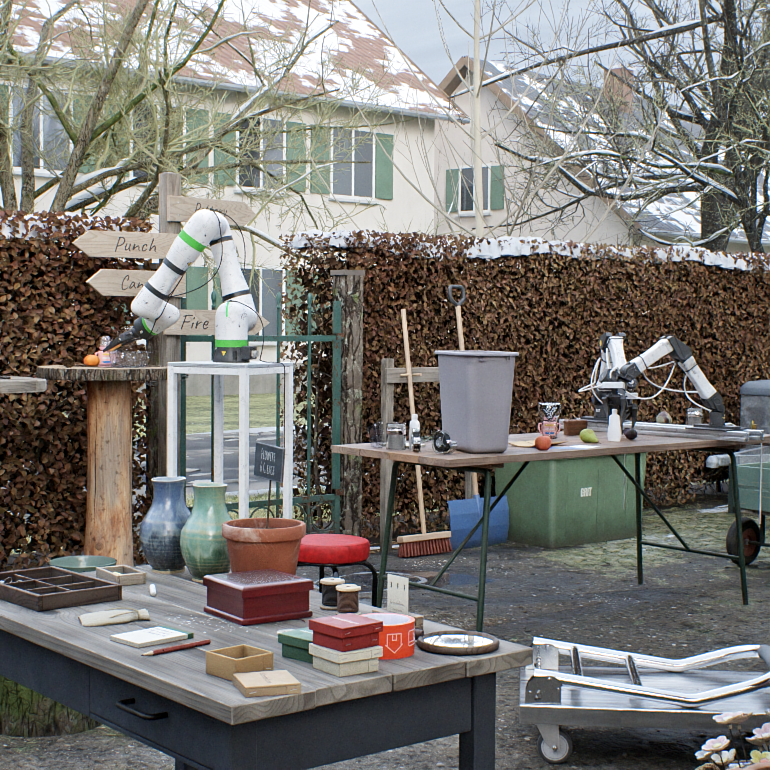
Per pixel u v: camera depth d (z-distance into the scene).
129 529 6.396
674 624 5.979
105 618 2.340
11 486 6.868
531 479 8.021
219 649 2.037
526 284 8.766
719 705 4.048
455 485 8.710
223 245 6.141
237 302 6.042
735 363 10.107
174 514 2.801
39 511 6.990
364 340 8.054
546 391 8.874
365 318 7.973
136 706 2.135
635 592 6.678
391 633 2.115
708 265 9.861
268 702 1.893
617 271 9.251
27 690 4.299
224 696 1.903
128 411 6.377
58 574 2.697
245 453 5.783
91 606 2.486
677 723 3.993
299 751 2.000
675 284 9.613
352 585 2.434
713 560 7.593
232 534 2.546
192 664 2.077
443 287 8.736
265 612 2.361
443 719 2.167
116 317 7.121
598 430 6.529
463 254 8.371
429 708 2.149
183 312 6.856
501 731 4.402
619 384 5.951
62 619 2.377
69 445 6.902
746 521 7.406
